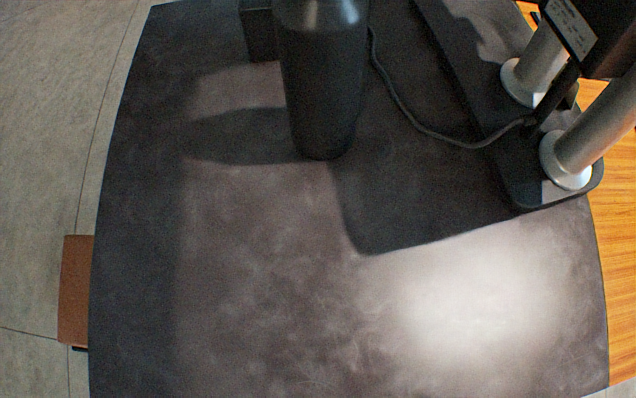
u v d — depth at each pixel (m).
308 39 0.257
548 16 0.275
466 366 0.361
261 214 0.418
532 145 0.421
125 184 0.431
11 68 1.690
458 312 0.381
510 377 0.354
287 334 0.375
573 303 0.379
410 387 0.356
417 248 0.405
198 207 0.421
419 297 0.387
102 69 1.623
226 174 0.434
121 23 1.736
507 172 0.409
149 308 0.382
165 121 0.460
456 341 0.371
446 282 0.392
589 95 0.481
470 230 0.411
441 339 0.372
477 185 0.429
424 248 0.405
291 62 0.291
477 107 0.438
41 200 1.387
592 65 0.243
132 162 0.441
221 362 0.364
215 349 0.369
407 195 0.425
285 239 0.409
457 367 0.361
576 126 0.352
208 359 0.365
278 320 0.380
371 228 0.413
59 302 0.737
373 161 0.439
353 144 0.446
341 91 0.321
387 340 0.373
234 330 0.376
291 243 0.407
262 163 0.439
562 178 0.397
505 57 0.468
